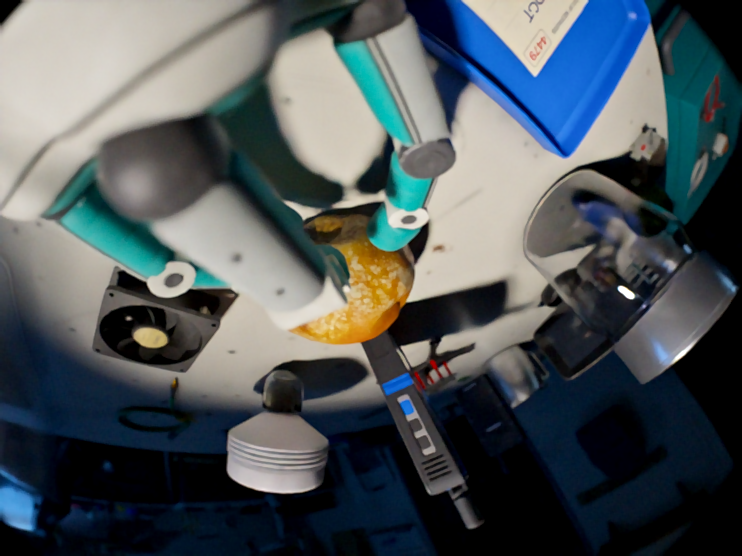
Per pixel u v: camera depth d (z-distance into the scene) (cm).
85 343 18.9
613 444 95.3
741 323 152.8
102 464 126.7
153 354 20.1
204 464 210.8
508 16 11.0
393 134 7.6
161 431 32.7
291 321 7.3
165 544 143.3
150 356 19.8
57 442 149.2
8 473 92.9
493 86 12.8
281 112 13.2
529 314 41.1
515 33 11.8
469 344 40.6
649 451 87.9
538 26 11.6
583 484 107.1
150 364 19.5
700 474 56.7
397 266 16.6
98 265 15.2
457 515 343.4
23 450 118.5
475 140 17.5
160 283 9.0
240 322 22.9
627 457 89.7
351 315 16.2
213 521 188.7
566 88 15.5
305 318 7.4
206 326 18.5
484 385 53.3
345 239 16.4
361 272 15.8
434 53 12.2
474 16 11.1
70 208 5.4
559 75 14.6
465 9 10.8
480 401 52.5
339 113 14.1
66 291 15.3
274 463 21.6
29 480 104.4
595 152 21.3
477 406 52.5
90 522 116.9
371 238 13.5
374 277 16.0
